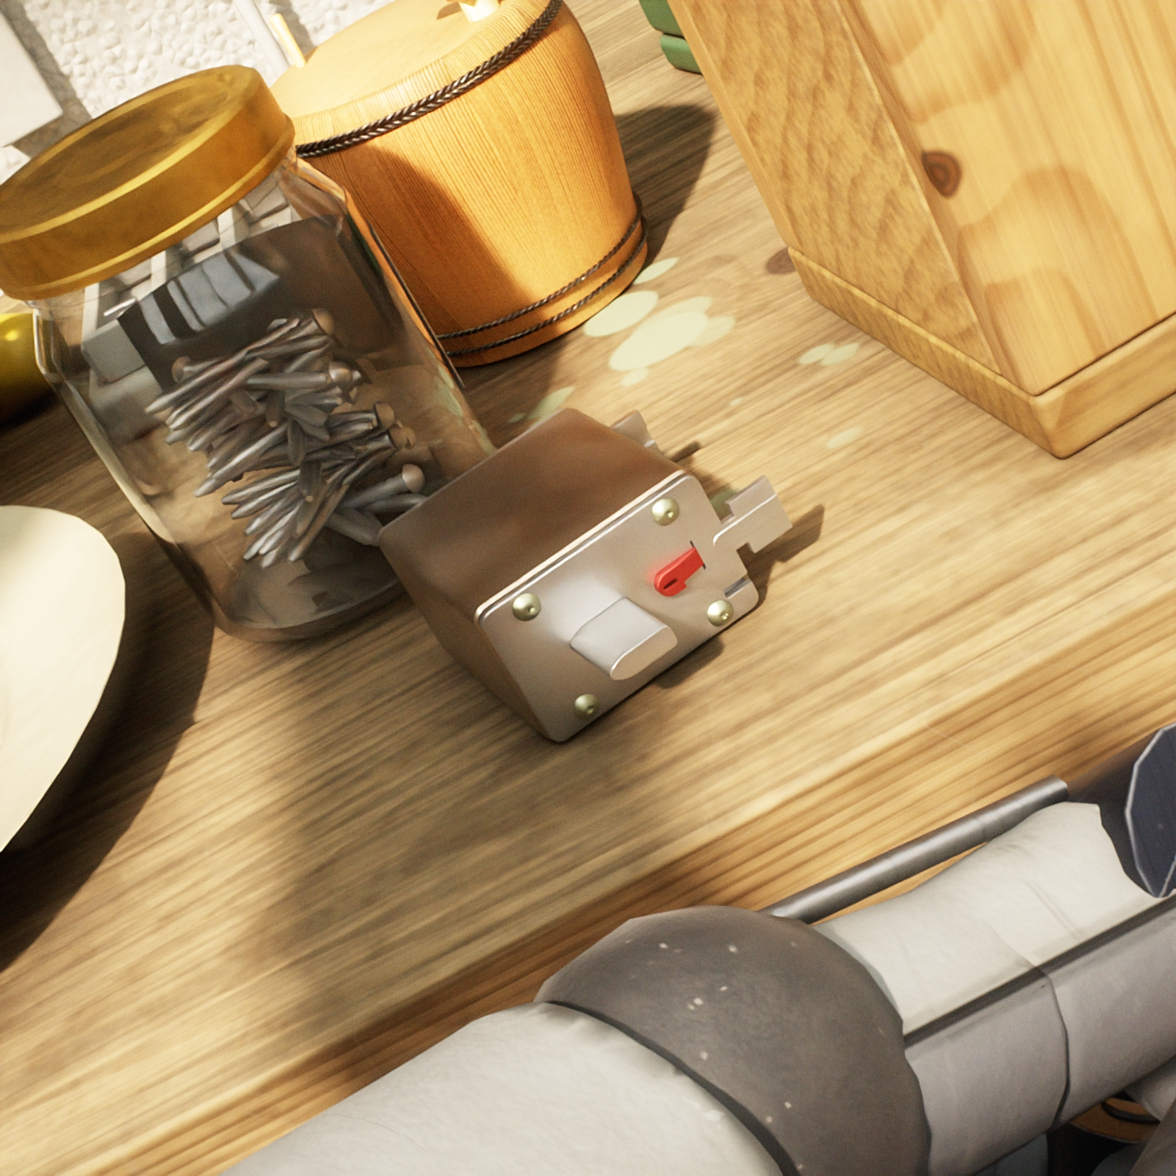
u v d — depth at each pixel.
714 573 0.380
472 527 0.390
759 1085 0.108
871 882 0.127
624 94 0.638
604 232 0.512
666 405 0.466
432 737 0.400
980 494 0.385
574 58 0.497
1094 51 0.352
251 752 0.425
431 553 0.389
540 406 0.491
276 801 0.406
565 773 0.373
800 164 0.421
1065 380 0.376
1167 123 0.361
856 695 0.354
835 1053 0.110
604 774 0.367
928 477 0.397
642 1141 0.102
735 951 0.113
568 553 0.368
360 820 0.389
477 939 0.346
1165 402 0.383
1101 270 0.368
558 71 0.491
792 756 0.349
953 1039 0.115
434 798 0.384
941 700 0.344
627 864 0.345
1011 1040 0.117
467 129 0.481
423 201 0.488
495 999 0.347
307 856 0.387
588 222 0.507
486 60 0.479
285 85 0.517
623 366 0.489
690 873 0.345
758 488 0.379
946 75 0.346
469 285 0.504
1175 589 0.343
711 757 0.358
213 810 0.414
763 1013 0.110
